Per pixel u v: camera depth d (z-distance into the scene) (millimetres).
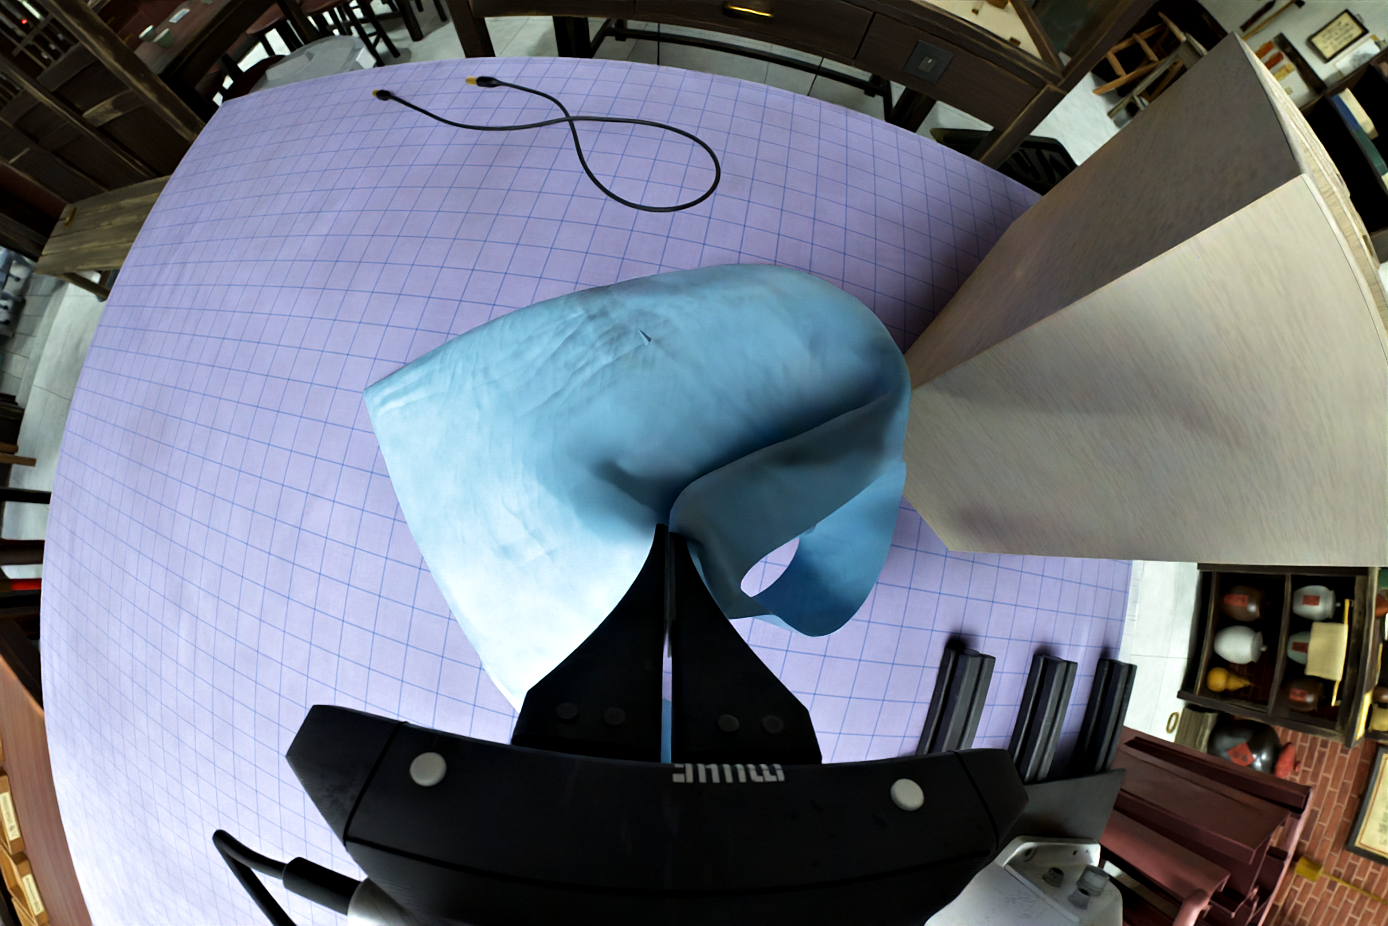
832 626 190
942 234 313
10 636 288
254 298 291
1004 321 146
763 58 1124
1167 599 1098
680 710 79
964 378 164
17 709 228
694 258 301
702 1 471
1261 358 51
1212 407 71
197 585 260
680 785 55
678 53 1306
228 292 291
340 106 321
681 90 325
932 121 1311
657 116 319
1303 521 53
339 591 266
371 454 278
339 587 266
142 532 262
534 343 246
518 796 50
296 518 271
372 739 54
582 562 196
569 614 210
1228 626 941
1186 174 65
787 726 73
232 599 261
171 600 257
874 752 262
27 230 629
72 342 1107
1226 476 76
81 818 208
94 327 1118
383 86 324
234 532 267
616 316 222
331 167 309
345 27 1173
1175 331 72
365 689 258
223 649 255
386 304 291
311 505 272
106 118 442
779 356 169
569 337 235
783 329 168
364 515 273
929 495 255
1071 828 218
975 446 187
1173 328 72
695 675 86
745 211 307
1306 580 670
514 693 248
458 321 291
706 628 101
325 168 309
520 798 50
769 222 307
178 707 245
